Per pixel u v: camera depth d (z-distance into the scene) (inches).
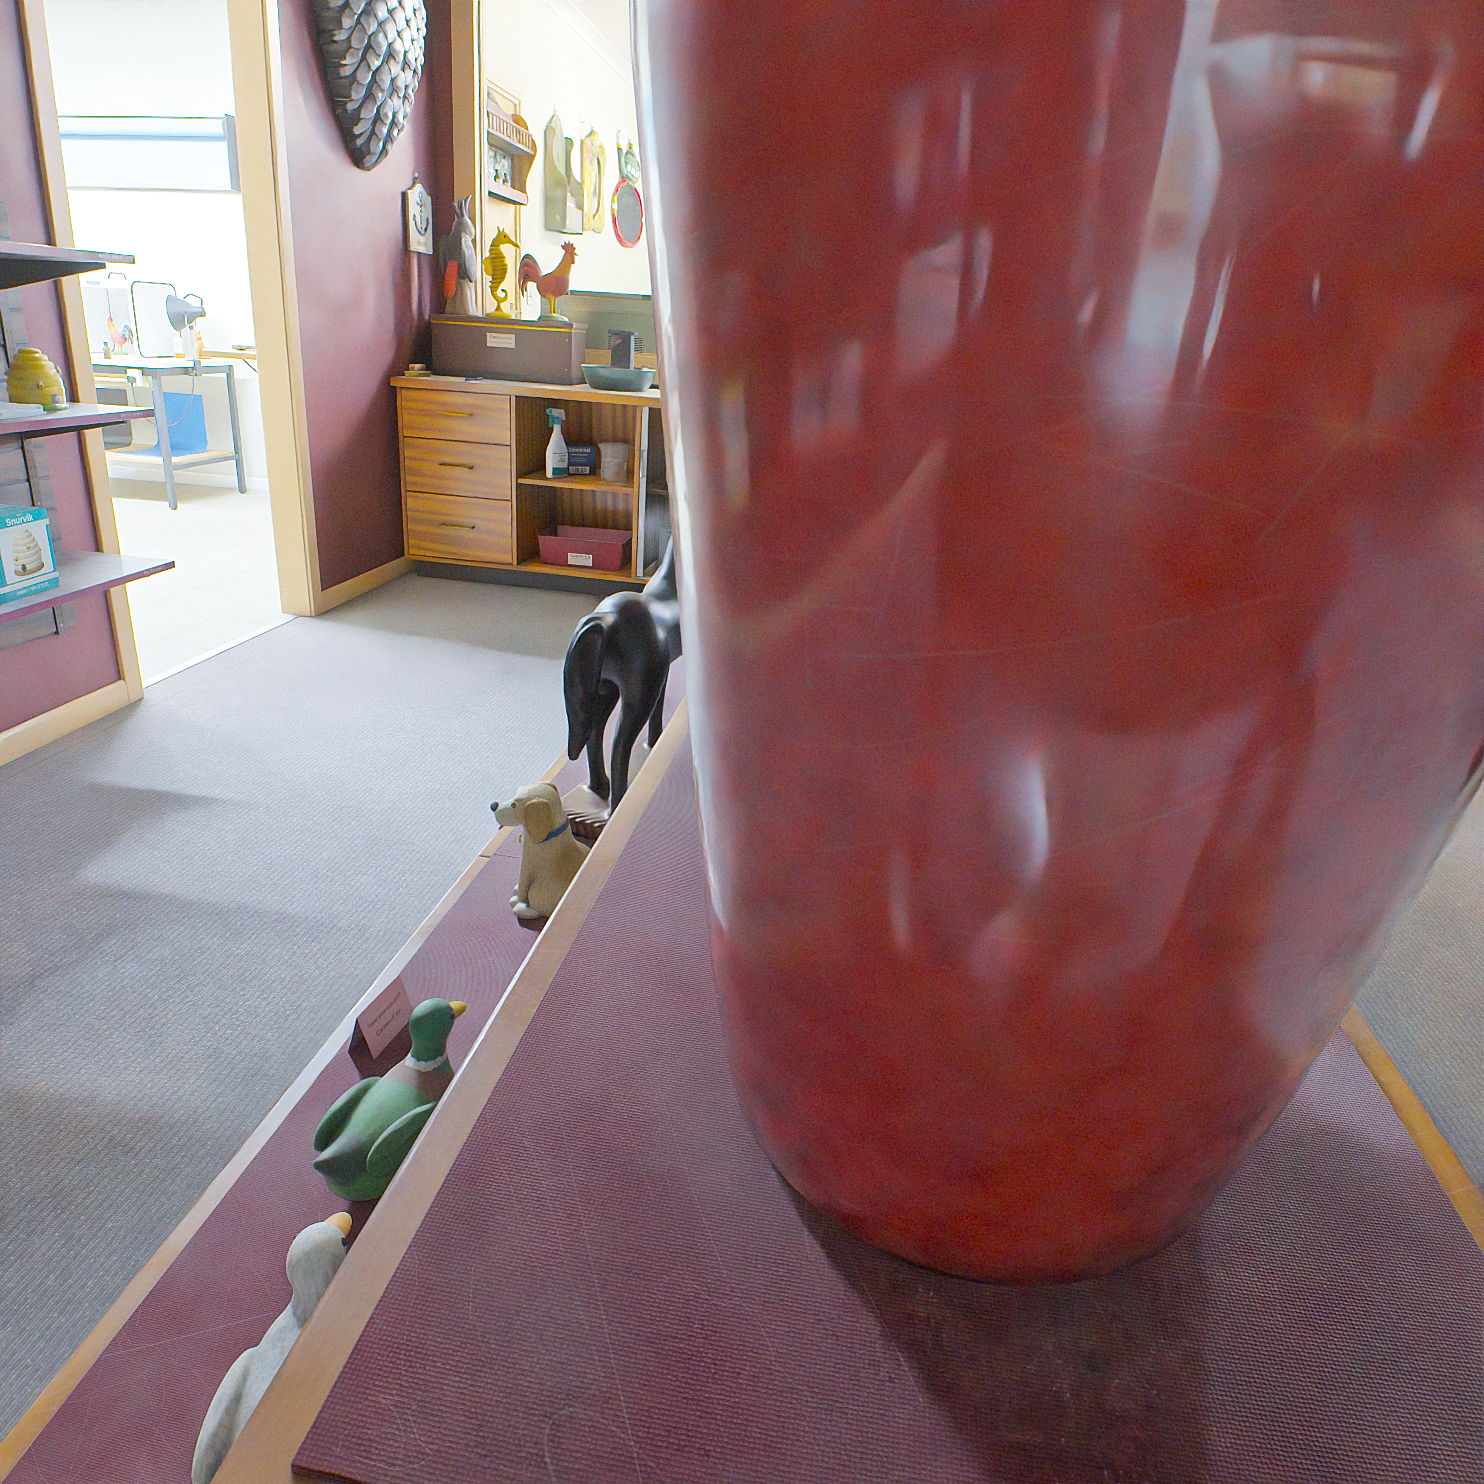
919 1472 9.79
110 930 65.78
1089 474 6.78
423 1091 26.97
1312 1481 9.87
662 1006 16.54
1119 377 6.43
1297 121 5.51
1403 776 7.93
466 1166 13.07
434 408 148.50
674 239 8.68
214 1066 54.85
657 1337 11.00
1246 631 7.06
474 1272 11.58
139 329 193.24
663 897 19.73
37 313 85.03
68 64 195.94
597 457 166.81
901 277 6.81
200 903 69.66
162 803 82.96
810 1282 11.81
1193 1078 9.54
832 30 6.44
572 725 42.08
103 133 196.91
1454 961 74.38
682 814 23.18
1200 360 6.24
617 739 44.45
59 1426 19.98
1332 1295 12.03
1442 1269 12.47
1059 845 8.24
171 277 209.80
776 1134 12.45
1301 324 6.01
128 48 193.18
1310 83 5.40
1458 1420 10.54
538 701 111.91
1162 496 6.70
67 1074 53.21
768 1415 10.25
